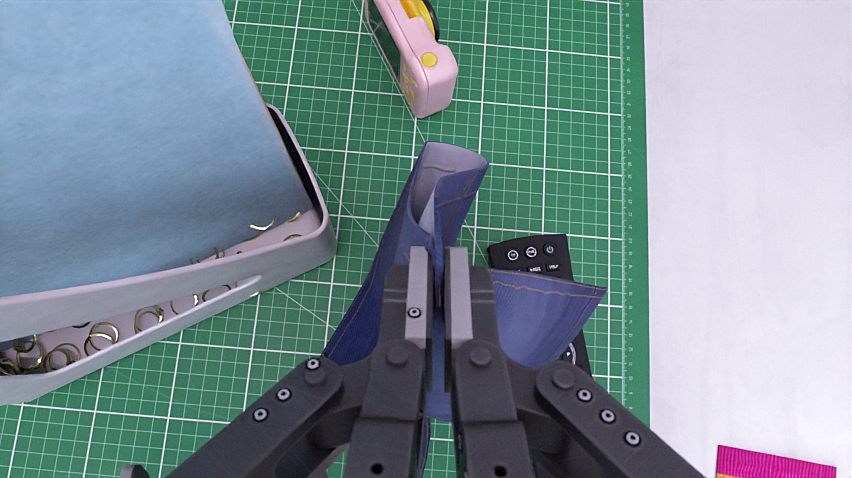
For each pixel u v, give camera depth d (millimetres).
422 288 152
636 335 408
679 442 396
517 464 106
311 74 441
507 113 441
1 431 375
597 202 429
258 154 285
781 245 431
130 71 185
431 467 383
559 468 131
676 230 430
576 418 119
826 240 434
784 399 406
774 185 441
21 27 149
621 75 453
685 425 399
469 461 107
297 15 452
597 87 450
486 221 422
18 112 177
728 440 398
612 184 432
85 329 384
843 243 434
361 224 417
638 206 430
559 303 267
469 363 131
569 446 135
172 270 260
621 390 399
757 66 464
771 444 398
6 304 201
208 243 369
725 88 458
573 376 126
